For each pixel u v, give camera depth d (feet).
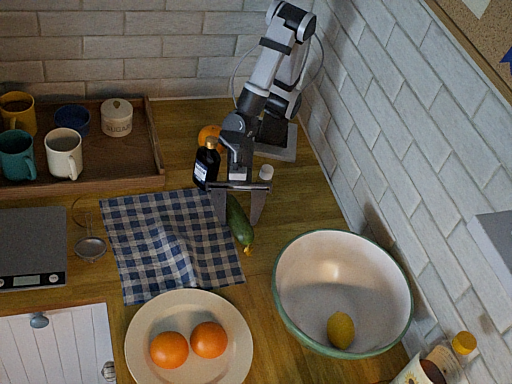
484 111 2.898
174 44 4.642
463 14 2.951
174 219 4.164
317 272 3.938
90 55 4.494
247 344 3.548
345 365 3.656
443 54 3.170
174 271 3.871
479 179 2.983
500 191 2.842
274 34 3.728
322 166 4.859
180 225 4.144
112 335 3.489
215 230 4.178
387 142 3.848
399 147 3.698
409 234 3.678
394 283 3.734
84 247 3.853
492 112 2.842
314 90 4.880
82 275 3.728
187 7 4.405
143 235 4.028
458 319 3.265
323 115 4.755
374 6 3.818
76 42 4.363
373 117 4.000
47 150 3.990
